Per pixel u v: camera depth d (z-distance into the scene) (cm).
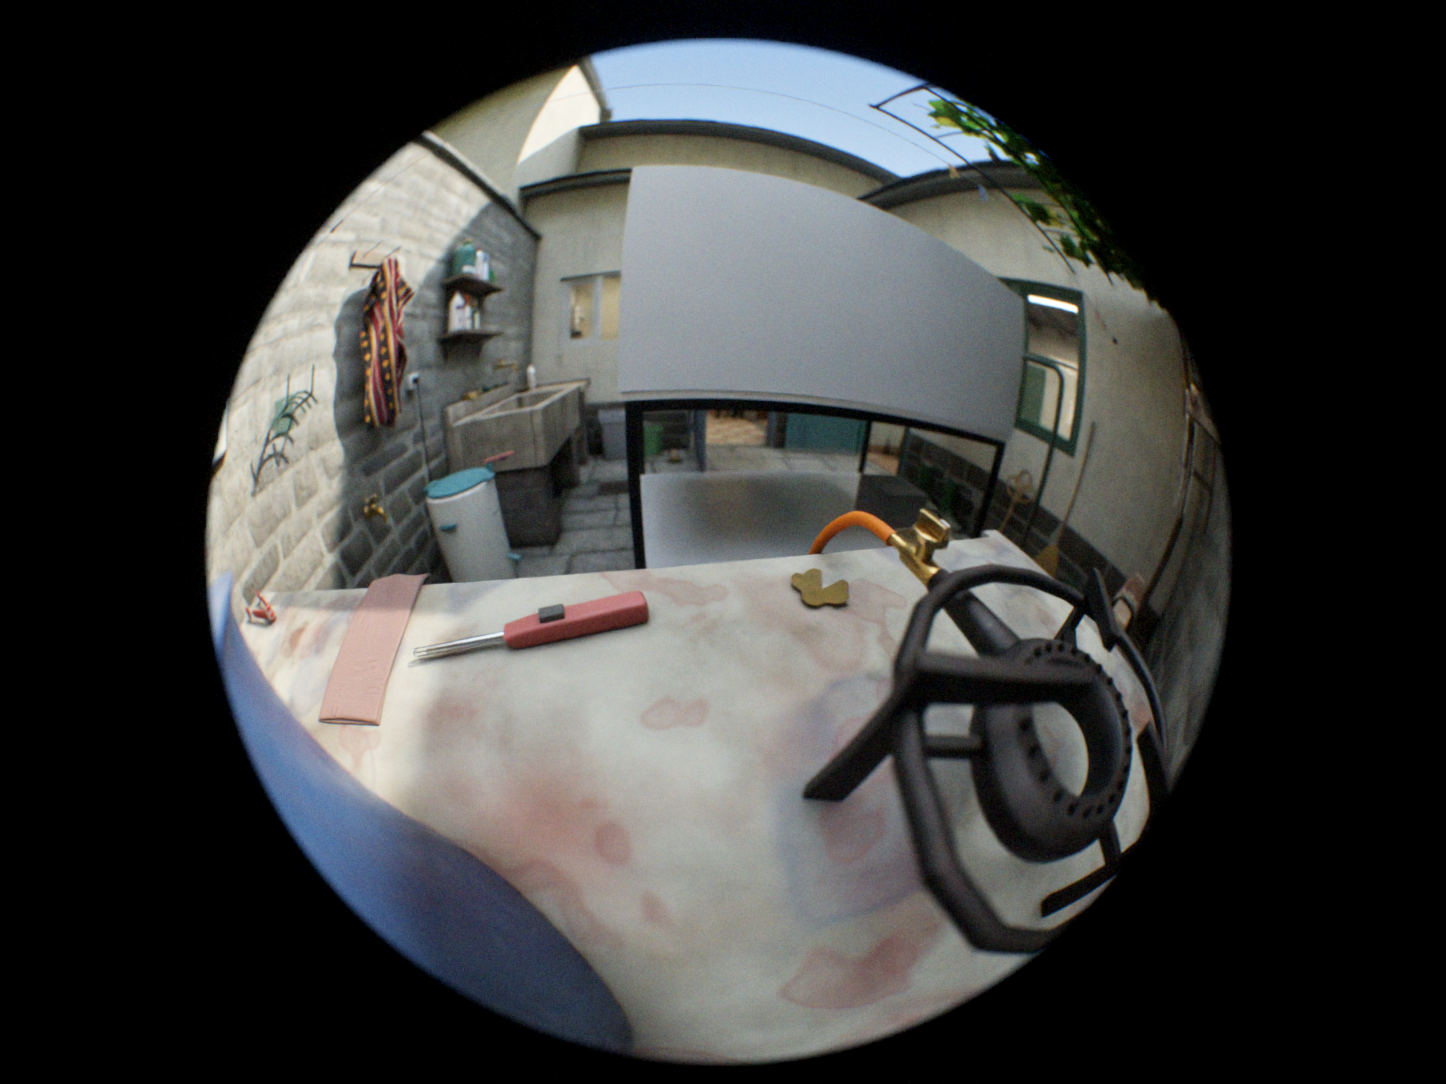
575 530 205.2
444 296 96.9
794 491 207.6
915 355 90.5
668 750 19.1
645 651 26.2
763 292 75.4
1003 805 7.4
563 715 20.4
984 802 8.7
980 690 8.9
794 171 303.7
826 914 9.4
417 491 114.2
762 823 15.0
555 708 20.7
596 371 295.0
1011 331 85.2
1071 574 127.9
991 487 130.0
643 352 79.8
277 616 15.3
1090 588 14.4
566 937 6.9
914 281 75.0
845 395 95.8
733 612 30.6
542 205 169.4
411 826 5.9
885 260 70.7
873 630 28.9
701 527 163.6
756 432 441.0
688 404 91.5
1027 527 147.6
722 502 188.5
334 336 32.1
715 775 17.8
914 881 9.9
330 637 18.9
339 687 14.6
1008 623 28.6
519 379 245.8
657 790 16.7
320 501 47.9
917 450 273.2
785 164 292.1
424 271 69.0
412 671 20.1
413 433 105.6
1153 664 30.6
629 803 15.7
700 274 70.1
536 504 173.6
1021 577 18.3
